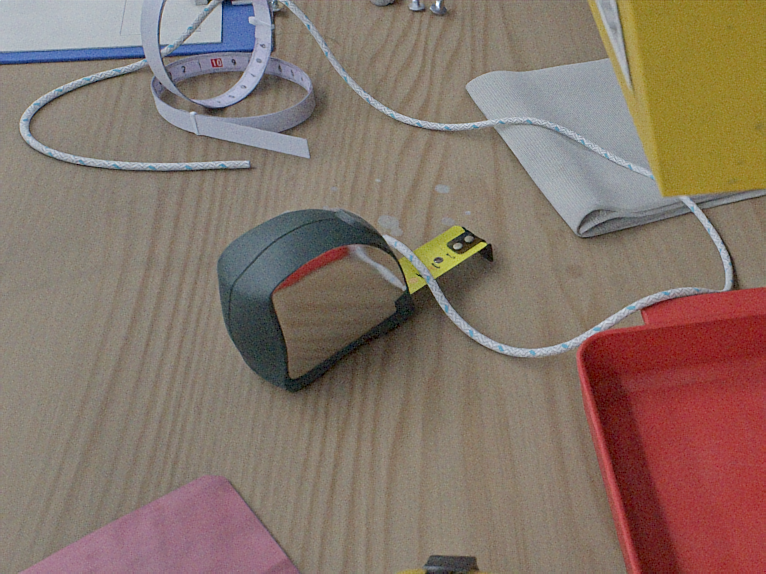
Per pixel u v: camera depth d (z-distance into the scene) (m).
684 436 0.443
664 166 0.255
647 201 0.571
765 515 0.414
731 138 0.254
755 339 0.472
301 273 0.421
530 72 0.673
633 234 0.559
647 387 0.464
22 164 0.569
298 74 0.648
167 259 0.517
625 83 0.285
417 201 0.569
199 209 0.549
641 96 0.250
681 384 0.467
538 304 0.509
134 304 0.491
